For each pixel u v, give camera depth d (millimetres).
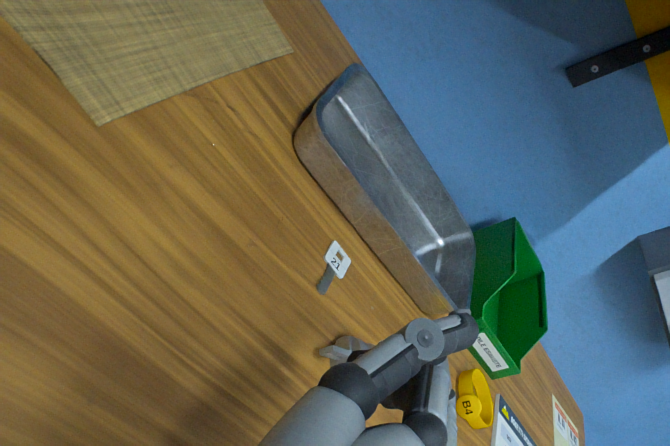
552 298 736
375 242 395
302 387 292
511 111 522
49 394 160
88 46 204
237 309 261
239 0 320
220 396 235
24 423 150
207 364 233
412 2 441
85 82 199
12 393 149
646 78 469
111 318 191
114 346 189
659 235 607
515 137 546
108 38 215
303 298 315
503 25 449
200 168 259
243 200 286
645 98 486
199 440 217
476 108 524
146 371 201
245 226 283
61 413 162
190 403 218
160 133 237
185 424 212
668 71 459
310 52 400
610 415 966
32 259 165
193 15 274
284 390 278
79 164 191
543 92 499
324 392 127
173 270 228
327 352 299
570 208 610
